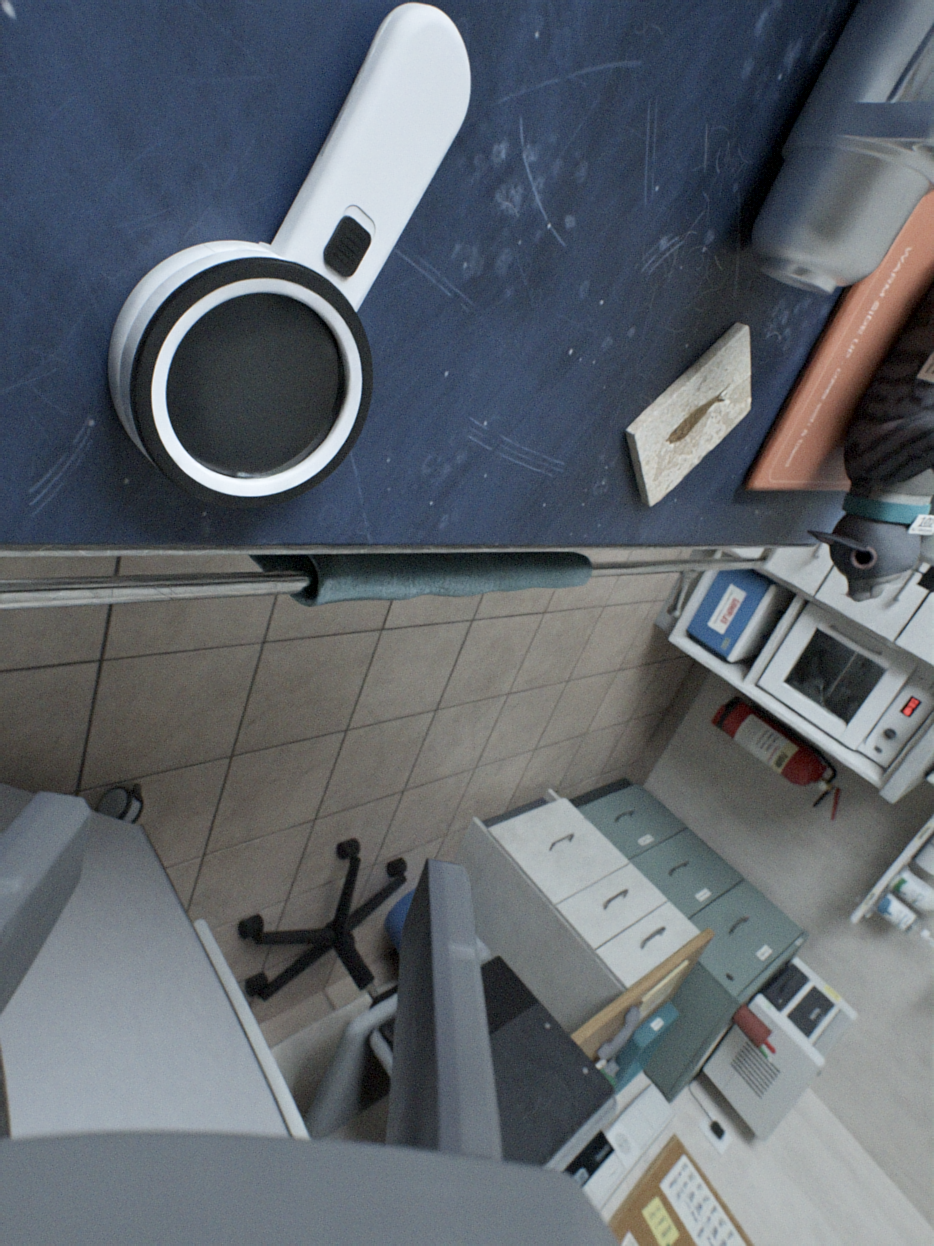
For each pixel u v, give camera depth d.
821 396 0.697
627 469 0.584
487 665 2.068
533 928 2.367
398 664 1.800
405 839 2.309
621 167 0.416
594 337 0.476
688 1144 2.531
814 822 2.800
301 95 0.295
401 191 0.314
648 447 0.568
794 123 0.490
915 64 0.423
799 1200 2.555
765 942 2.678
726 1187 2.478
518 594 1.974
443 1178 0.081
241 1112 1.019
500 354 0.432
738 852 3.020
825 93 0.452
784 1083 2.453
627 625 2.506
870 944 2.698
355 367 0.343
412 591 0.548
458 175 0.355
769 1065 2.481
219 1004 1.159
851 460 0.761
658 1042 2.545
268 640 1.482
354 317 0.328
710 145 0.451
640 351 0.514
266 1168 0.077
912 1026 2.639
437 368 0.408
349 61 0.300
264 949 2.119
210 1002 1.144
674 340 0.532
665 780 3.236
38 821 0.126
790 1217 2.502
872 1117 2.765
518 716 2.356
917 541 0.762
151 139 0.272
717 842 3.082
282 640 1.509
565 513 0.562
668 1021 2.433
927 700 2.073
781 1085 2.460
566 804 2.757
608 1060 2.237
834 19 0.466
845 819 2.722
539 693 2.363
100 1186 0.074
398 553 0.560
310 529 0.411
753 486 0.718
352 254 0.313
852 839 2.710
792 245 0.467
